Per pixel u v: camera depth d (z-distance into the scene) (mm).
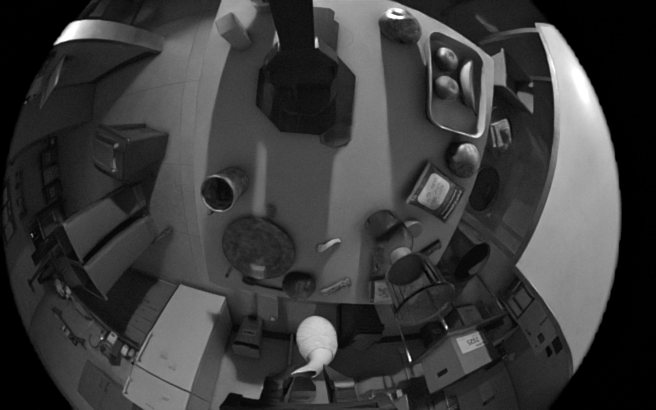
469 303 1895
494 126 697
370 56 307
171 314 1292
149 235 1153
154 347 936
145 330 1060
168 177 1179
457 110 341
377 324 1242
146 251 1522
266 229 482
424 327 2007
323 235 506
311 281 544
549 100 580
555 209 263
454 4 381
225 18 189
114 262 759
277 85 241
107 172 647
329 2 240
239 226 479
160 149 1012
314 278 577
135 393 475
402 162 415
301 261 546
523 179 1094
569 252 172
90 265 557
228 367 1456
